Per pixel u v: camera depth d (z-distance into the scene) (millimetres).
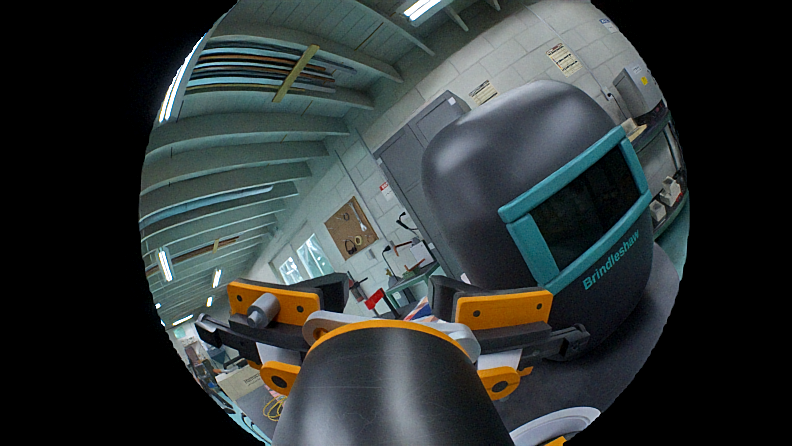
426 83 2108
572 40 1385
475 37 1793
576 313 166
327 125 2358
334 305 134
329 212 2993
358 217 2726
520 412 173
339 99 1966
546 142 171
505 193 175
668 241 993
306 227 3416
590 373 156
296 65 1262
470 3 1676
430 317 638
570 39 1391
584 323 166
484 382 65
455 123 230
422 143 1776
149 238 1340
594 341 174
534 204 159
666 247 981
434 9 1314
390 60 2116
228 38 685
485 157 185
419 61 2083
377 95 2361
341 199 2854
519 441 105
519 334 85
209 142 1523
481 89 1902
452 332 71
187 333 4527
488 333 88
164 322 2873
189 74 600
